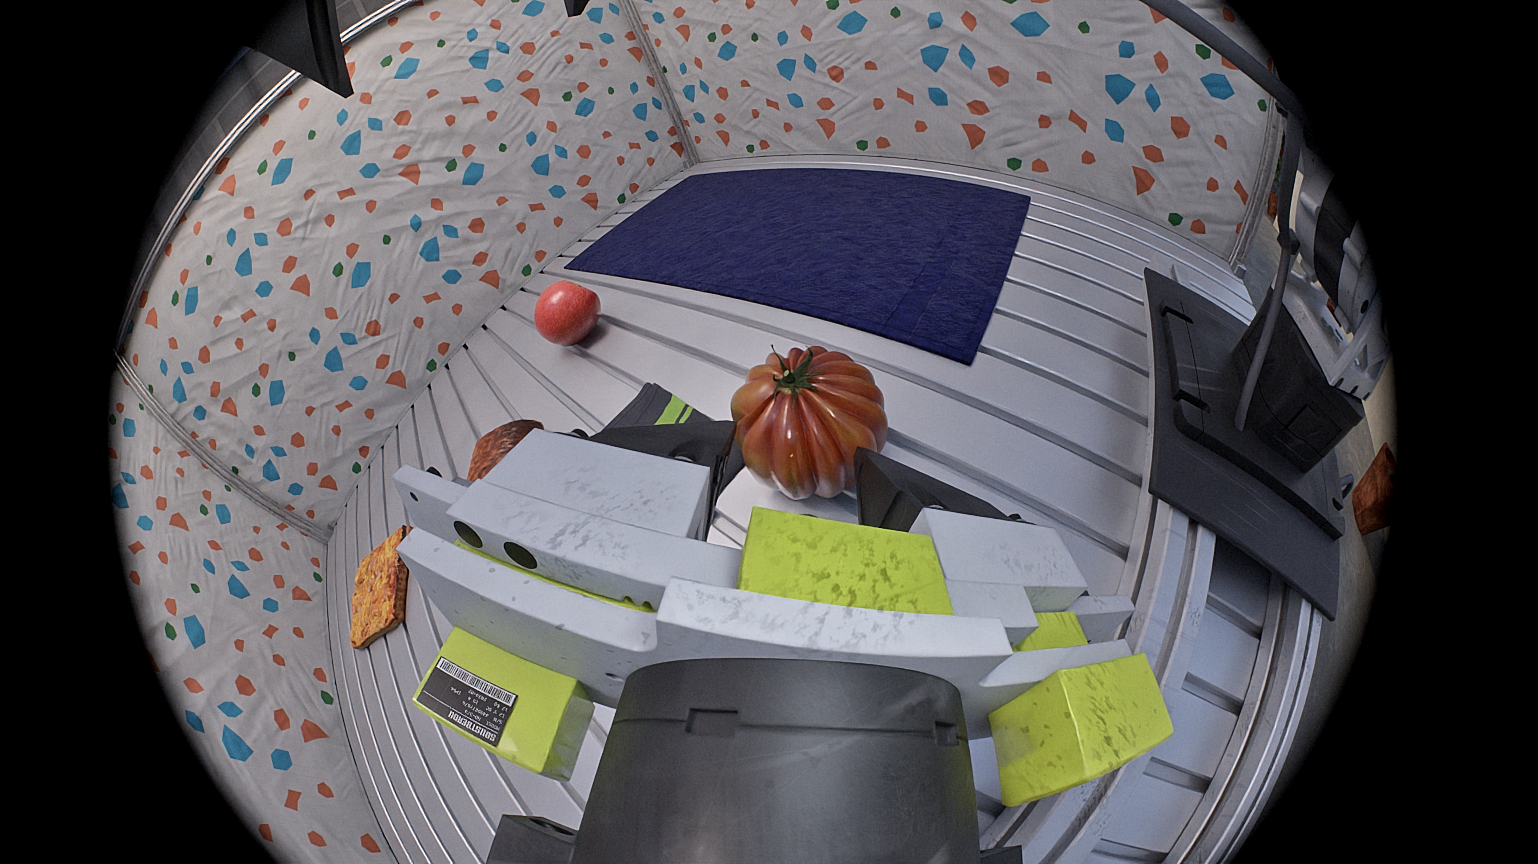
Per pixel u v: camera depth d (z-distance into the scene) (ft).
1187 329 0.429
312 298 0.948
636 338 1.185
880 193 1.324
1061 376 0.680
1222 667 0.218
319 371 1.113
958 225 1.066
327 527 1.297
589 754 0.516
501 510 0.175
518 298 1.870
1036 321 0.781
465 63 0.944
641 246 1.624
